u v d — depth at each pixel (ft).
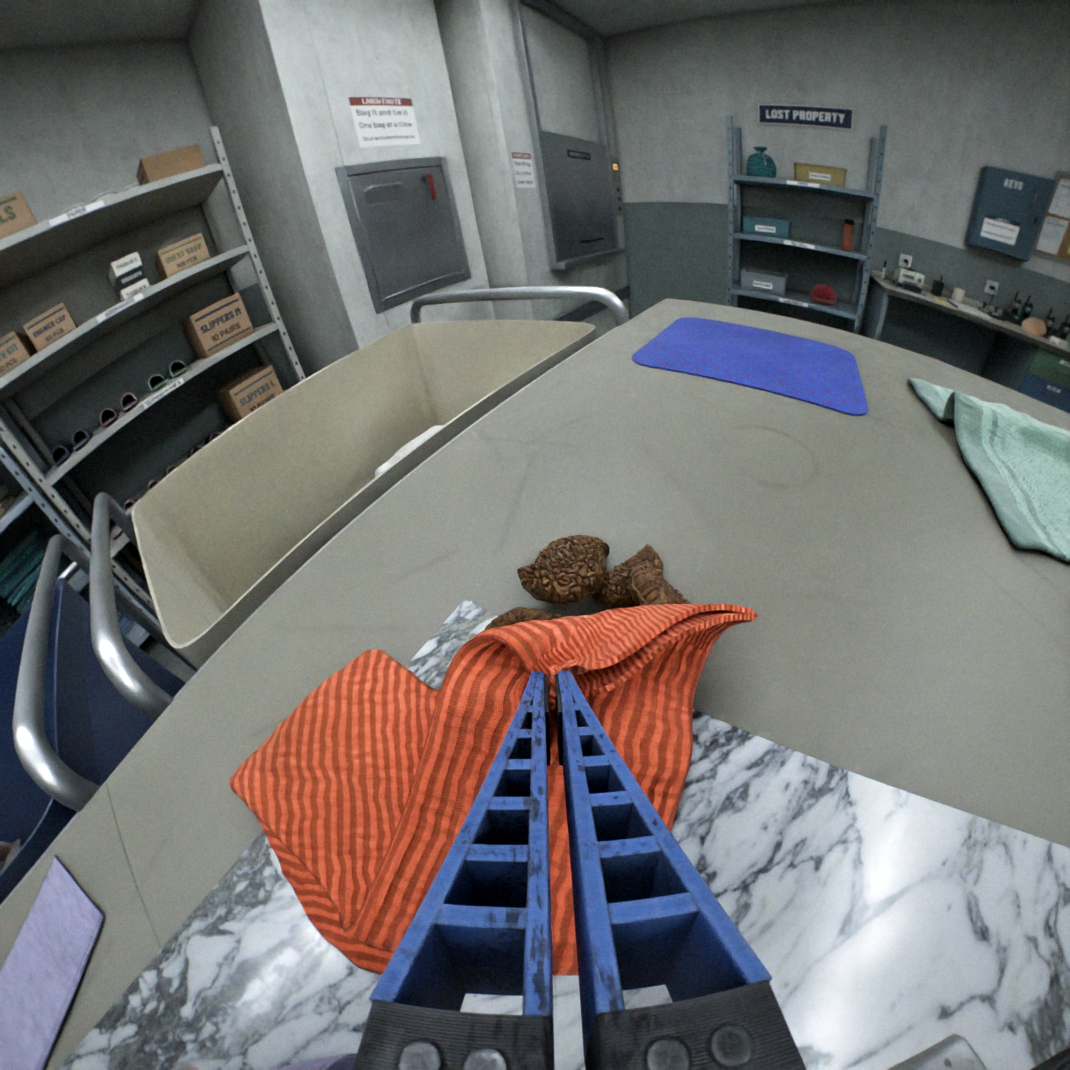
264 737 0.495
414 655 0.580
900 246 4.611
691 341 1.364
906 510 0.622
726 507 0.708
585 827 0.176
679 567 0.627
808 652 0.477
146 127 2.194
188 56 1.977
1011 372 3.752
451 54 3.324
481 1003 0.240
